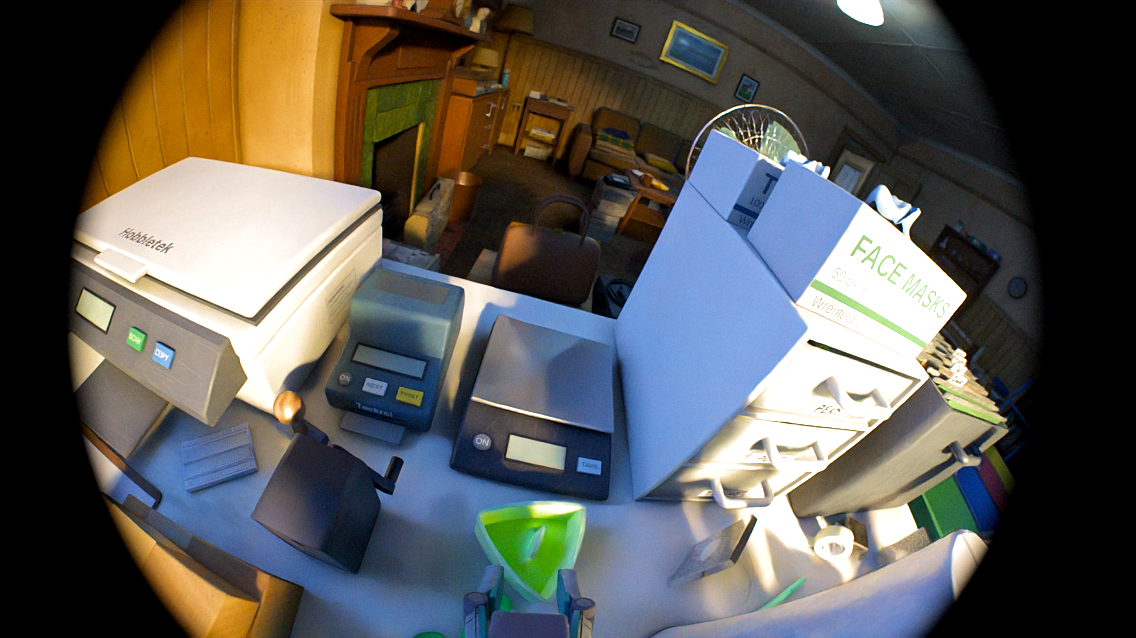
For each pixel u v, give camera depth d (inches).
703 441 10.58
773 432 14.07
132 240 7.89
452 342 15.66
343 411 12.95
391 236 73.06
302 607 6.91
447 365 15.56
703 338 12.26
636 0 114.45
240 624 4.05
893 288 7.49
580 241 34.57
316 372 13.78
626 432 16.79
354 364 13.03
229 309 8.55
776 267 9.41
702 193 14.40
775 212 9.91
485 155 137.86
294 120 31.15
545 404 14.92
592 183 147.42
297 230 11.86
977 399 10.50
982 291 83.86
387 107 47.75
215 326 8.40
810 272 7.88
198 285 8.12
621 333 21.07
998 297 75.55
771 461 10.18
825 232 7.51
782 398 10.65
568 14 120.79
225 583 4.56
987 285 81.46
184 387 7.34
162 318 7.59
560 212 110.66
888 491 13.35
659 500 14.21
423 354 14.34
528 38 127.90
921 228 120.50
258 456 9.95
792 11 89.76
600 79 139.27
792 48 116.95
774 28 112.44
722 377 10.54
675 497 14.00
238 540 7.42
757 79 130.41
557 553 11.08
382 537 9.84
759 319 9.42
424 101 61.48
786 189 9.47
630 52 130.44
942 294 7.30
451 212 84.32
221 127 27.41
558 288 36.60
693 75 134.14
